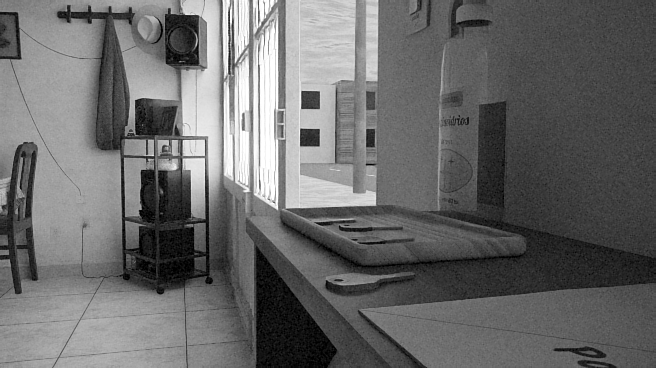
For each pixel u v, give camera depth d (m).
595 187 0.447
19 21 3.846
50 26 3.902
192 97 4.147
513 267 0.344
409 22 0.787
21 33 3.855
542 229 0.513
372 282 0.291
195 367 2.389
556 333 0.216
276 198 2.004
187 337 2.763
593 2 0.447
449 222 0.471
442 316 0.239
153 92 4.124
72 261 4.035
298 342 0.588
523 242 0.377
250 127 2.541
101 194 4.070
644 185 0.400
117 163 4.087
